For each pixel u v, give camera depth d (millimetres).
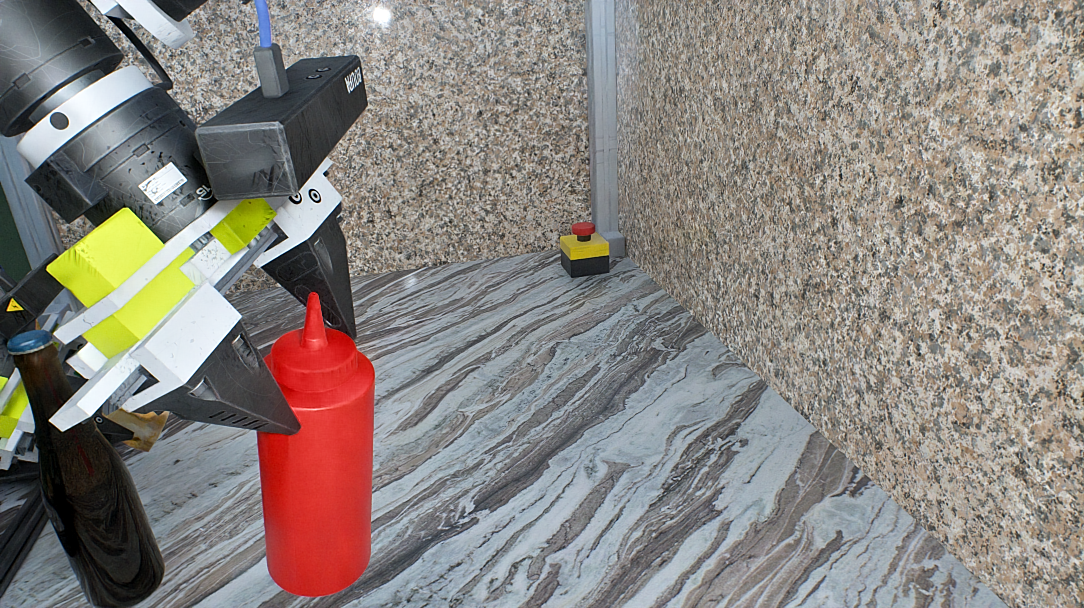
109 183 264
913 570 528
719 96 811
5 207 2454
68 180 253
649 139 1047
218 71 1041
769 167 727
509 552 574
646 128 1052
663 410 761
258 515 633
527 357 896
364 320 1035
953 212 491
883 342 588
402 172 1166
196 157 278
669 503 619
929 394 542
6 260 2521
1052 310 423
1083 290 401
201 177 283
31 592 553
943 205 500
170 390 257
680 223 979
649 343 913
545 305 1049
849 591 513
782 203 713
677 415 751
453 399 808
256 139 224
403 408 796
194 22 1008
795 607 503
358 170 1147
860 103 572
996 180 451
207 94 1049
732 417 741
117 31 988
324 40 1060
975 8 445
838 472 644
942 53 479
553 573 549
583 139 1219
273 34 1040
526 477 665
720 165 835
